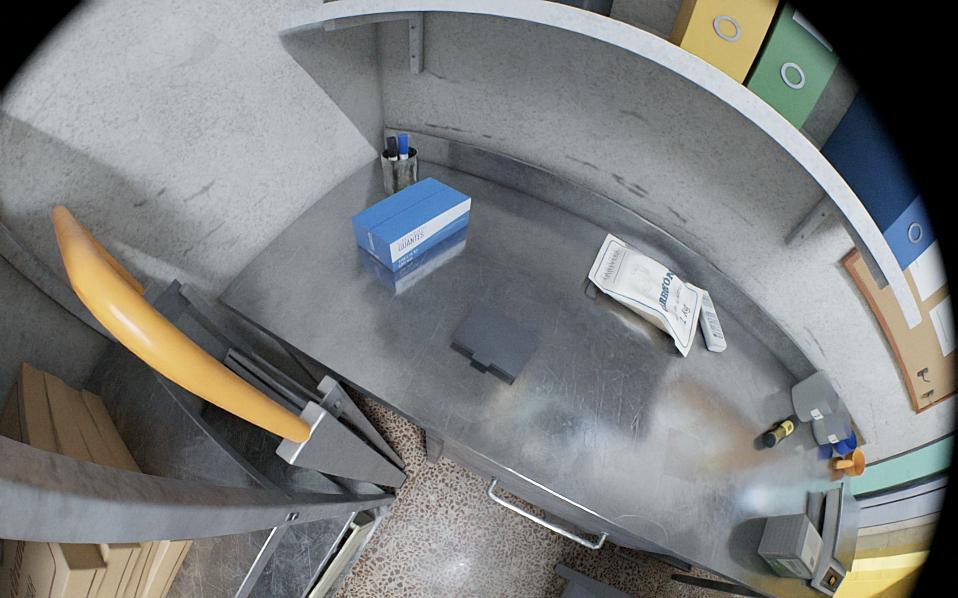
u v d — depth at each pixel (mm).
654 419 425
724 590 663
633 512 372
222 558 224
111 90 110
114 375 292
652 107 310
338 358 456
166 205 314
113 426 260
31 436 111
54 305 200
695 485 382
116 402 277
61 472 53
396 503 1174
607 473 396
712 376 457
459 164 639
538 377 449
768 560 298
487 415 427
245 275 523
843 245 186
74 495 53
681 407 433
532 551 1101
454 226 540
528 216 589
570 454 407
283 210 557
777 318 440
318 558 502
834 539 241
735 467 389
